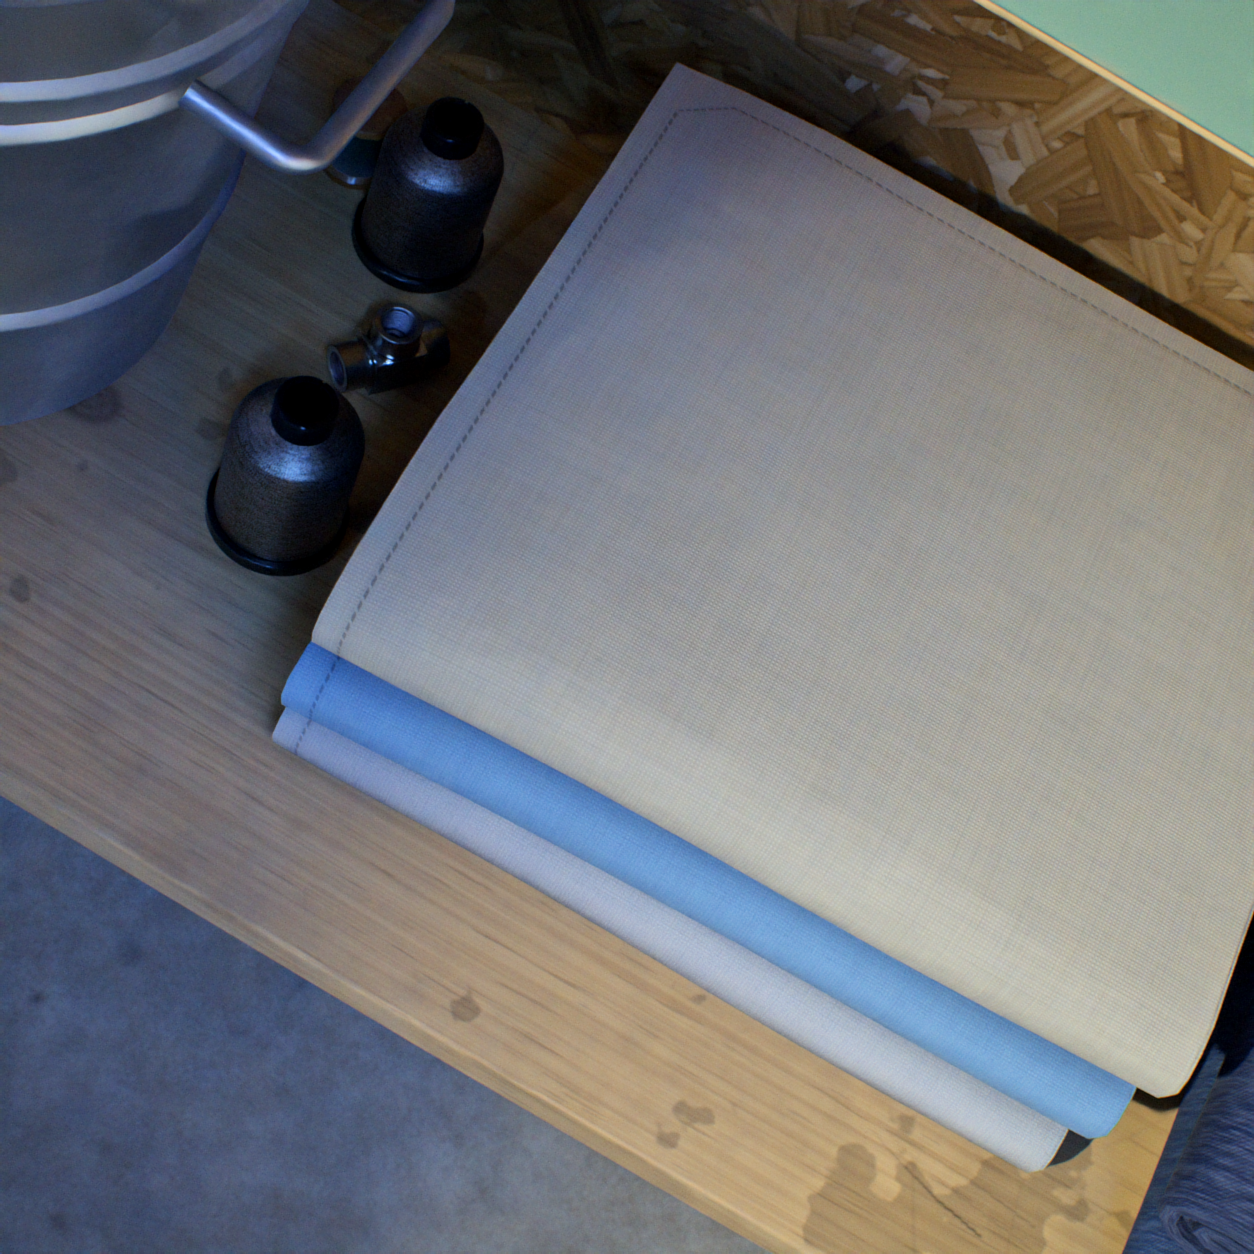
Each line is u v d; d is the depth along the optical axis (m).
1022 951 0.695
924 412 0.777
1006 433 0.782
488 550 0.707
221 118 0.659
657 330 0.764
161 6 0.624
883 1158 0.790
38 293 0.747
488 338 0.907
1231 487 0.797
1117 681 0.747
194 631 0.814
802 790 0.695
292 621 0.827
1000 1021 0.734
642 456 0.736
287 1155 0.956
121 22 0.621
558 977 0.790
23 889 0.979
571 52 0.959
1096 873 0.712
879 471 0.758
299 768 0.801
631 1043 0.786
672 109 0.814
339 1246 0.944
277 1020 0.982
